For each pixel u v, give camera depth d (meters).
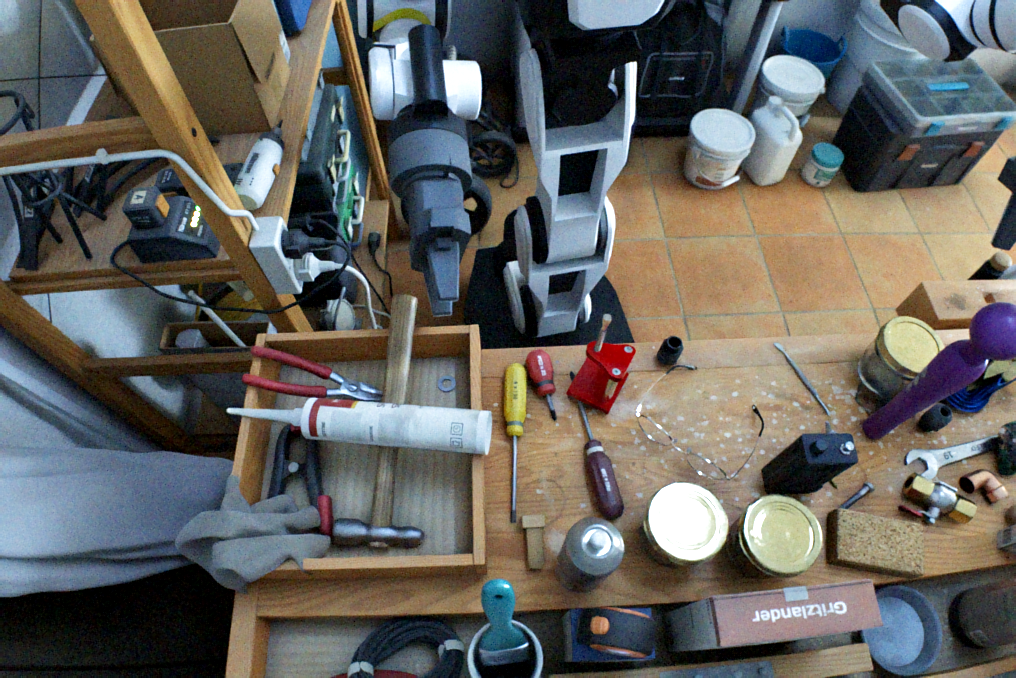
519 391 0.747
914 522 0.672
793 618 0.499
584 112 0.918
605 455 0.707
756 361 0.790
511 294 1.514
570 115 0.919
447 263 0.575
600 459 0.699
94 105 1.064
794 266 1.927
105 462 0.791
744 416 0.751
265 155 0.896
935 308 0.825
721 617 0.503
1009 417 0.734
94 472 0.764
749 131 1.969
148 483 0.817
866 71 1.925
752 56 1.929
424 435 0.634
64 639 0.728
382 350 0.776
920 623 0.651
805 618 0.498
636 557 0.668
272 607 0.650
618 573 0.660
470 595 0.653
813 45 2.240
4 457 0.637
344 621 0.684
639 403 0.764
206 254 0.846
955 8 0.549
